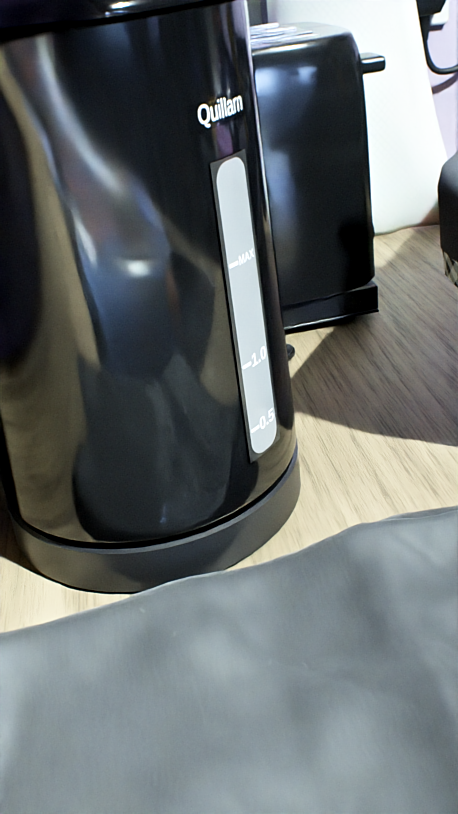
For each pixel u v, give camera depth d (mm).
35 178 297
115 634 341
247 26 339
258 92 532
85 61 286
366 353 569
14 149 292
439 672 294
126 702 318
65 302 318
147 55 294
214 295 338
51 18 285
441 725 280
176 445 351
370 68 600
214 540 376
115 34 287
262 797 274
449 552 351
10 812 286
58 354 328
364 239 592
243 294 349
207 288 335
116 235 311
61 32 279
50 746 306
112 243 312
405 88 724
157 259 320
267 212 366
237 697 311
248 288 351
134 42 290
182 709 311
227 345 349
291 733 296
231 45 321
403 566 343
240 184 336
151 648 333
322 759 285
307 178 559
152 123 302
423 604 328
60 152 295
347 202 575
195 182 319
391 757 281
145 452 349
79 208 304
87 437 345
